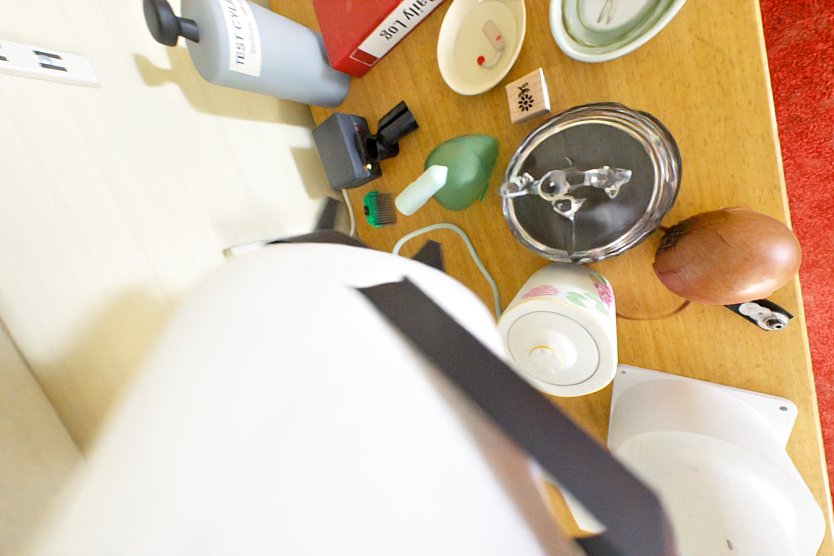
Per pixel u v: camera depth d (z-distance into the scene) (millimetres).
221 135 357
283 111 434
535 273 309
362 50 318
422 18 297
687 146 220
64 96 258
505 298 356
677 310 257
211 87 358
